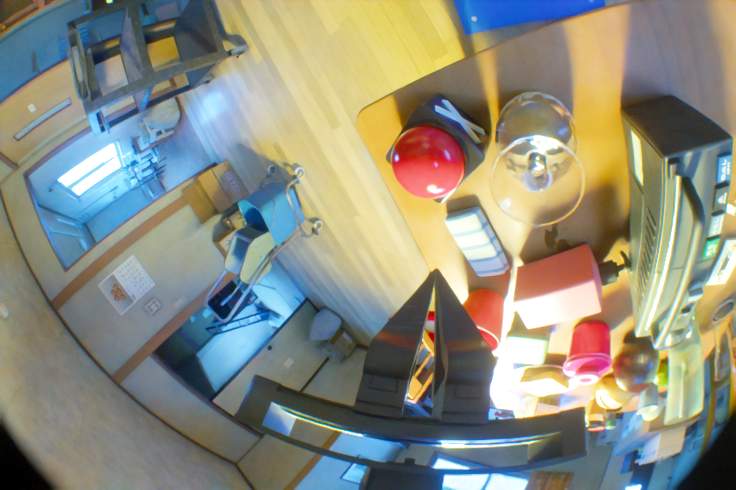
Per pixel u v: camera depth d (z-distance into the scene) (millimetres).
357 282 2158
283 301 3912
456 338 101
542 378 429
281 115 1574
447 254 459
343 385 2555
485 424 67
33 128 836
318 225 1920
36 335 551
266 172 1862
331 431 1985
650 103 154
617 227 250
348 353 2966
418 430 69
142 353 1564
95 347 1222
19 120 623
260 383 89
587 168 250
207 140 2417
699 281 91
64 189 1977
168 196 2128
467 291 481
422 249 489
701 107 106
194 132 2536
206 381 3453
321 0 1006
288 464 1663
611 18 148
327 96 1303
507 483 1348
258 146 1905
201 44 1350
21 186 896
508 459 1615
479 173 346
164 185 5357
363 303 2326
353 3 947
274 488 1362
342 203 1696
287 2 1096
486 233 370
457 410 73
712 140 63
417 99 340
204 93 1994
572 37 189
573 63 204
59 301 1064
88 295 1335
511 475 1423
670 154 96
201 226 2343
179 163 3504
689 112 98
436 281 146
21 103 566
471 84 289
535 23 639
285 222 1685
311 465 1614
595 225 272
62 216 2420
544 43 213
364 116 403
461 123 283
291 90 1415
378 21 944
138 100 1282
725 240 106
